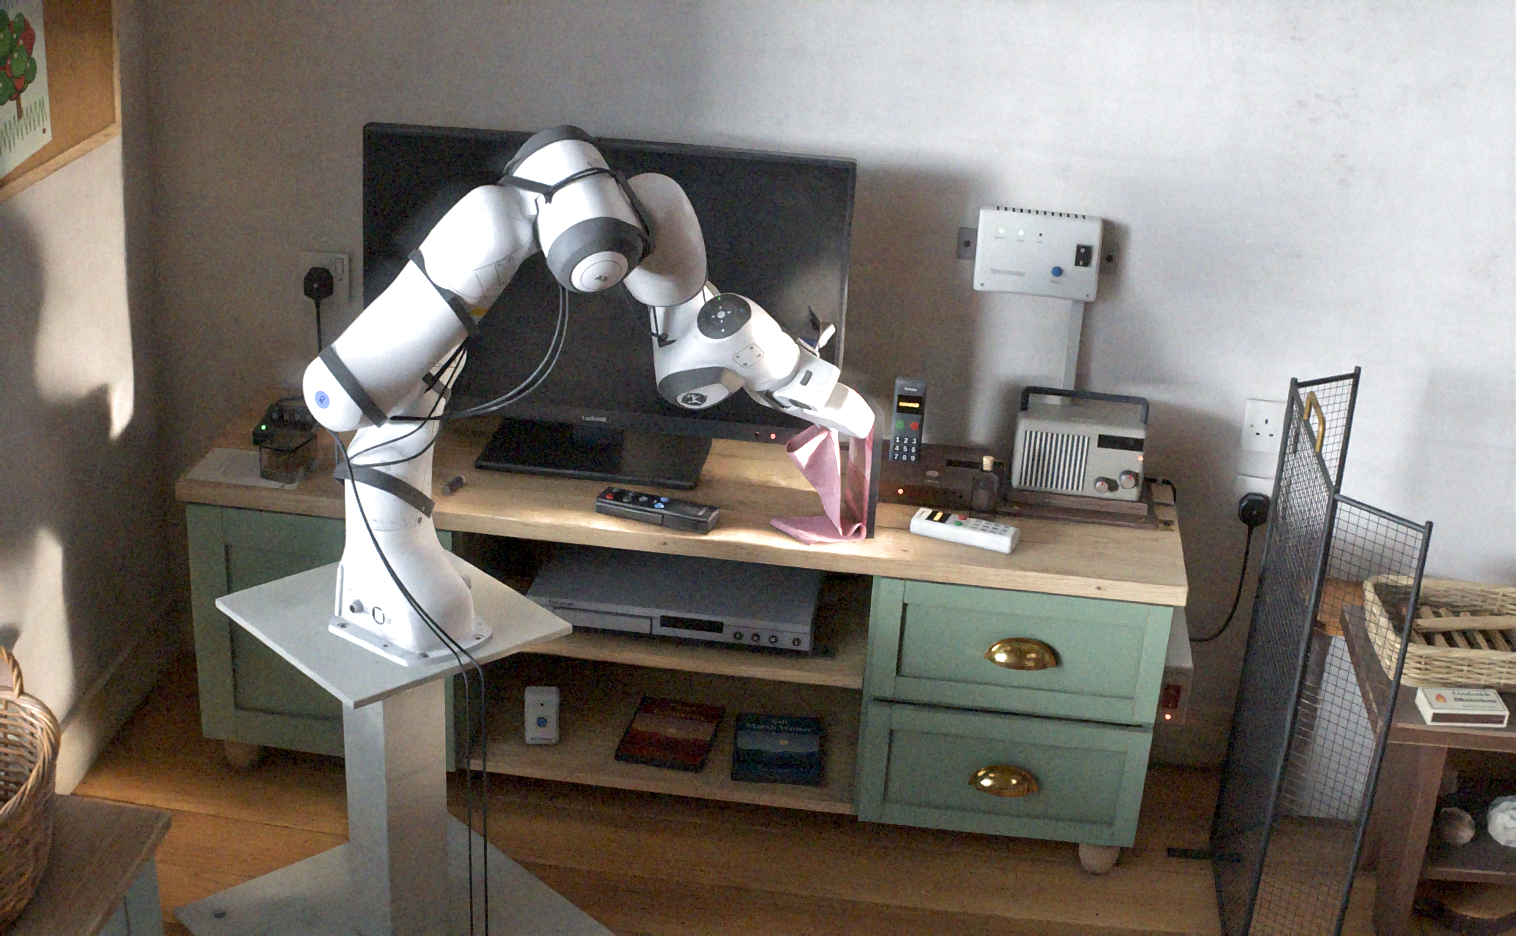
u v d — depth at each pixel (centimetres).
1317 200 296.9
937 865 304.9
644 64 302.6
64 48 276.9
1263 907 297.0
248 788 312.7
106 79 293.3
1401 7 283.6
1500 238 295.0
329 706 305.5
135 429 325.7
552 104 306.8
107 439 314.2
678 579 307.6
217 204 320.0
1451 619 285.4
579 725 318.8
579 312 300.0
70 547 303.3
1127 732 288.9
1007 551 285.5
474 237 226.4
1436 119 289.4
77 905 204.3
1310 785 319.5
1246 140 294.9
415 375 237.1
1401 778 287.2
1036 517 298.1
